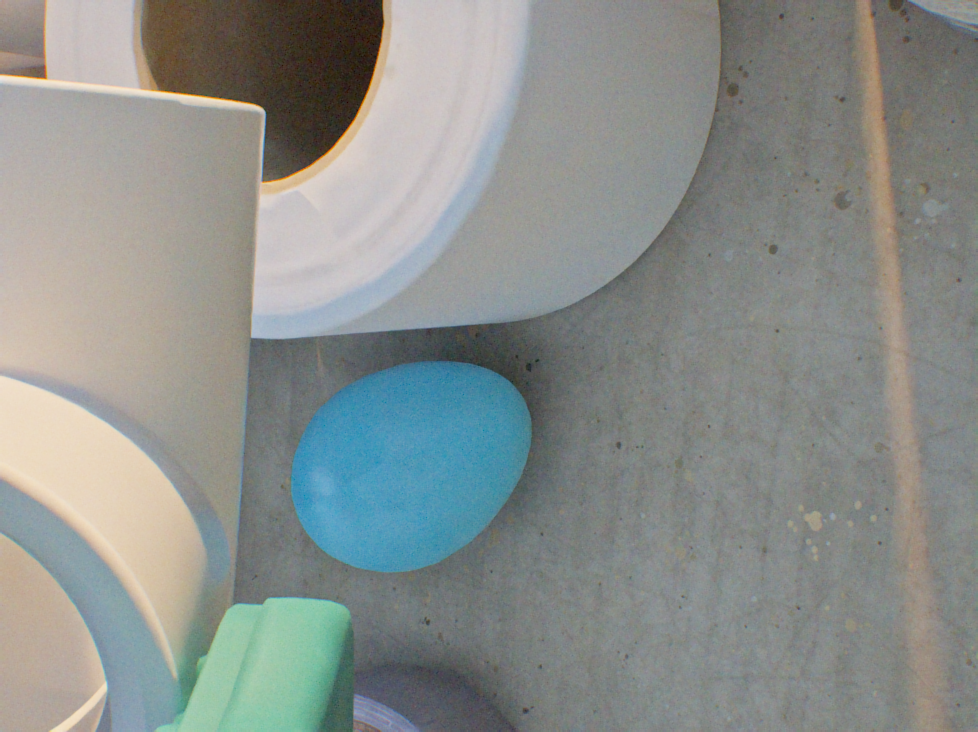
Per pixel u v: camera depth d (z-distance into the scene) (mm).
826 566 385
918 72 363
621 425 416
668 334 406
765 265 389
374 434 395
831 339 380
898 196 368
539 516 433
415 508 394
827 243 379
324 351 474
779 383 389
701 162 397
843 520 382
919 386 368
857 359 377
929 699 372
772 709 396
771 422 391
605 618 423
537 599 435
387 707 423
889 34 367
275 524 490
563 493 428
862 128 372
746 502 396
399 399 398
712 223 396
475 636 448
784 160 384
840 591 383
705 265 398
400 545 401
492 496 402
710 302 398
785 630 392
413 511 395
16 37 459
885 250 371
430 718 425
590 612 425
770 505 392
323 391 475
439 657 456
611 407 417
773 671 395
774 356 389
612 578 421
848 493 380
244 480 497
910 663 374
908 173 366
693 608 407
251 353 491
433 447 392
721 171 394
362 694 430
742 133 390
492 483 399
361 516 397
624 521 417
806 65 379
